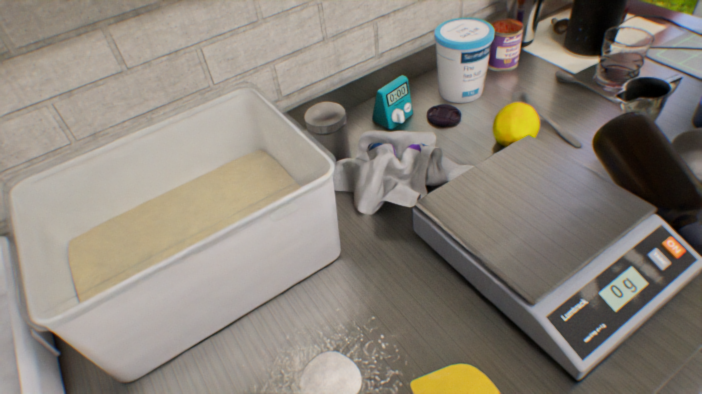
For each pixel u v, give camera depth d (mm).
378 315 615
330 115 758
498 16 1062
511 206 631
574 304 541
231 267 564
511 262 568
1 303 684
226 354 598
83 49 643
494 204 637
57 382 570
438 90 974
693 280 602
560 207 621
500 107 909
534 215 616
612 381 524
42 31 605
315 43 848
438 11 974
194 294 554
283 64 834
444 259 667
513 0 984
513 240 591
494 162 697
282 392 555
